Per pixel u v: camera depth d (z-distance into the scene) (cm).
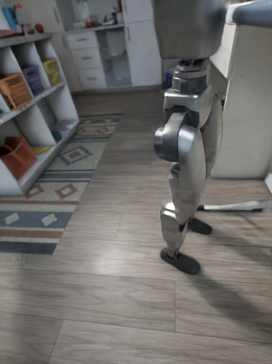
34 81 149.7
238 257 90.1
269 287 79.3
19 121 159.8
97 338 72.6
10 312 82.7
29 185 147.0
